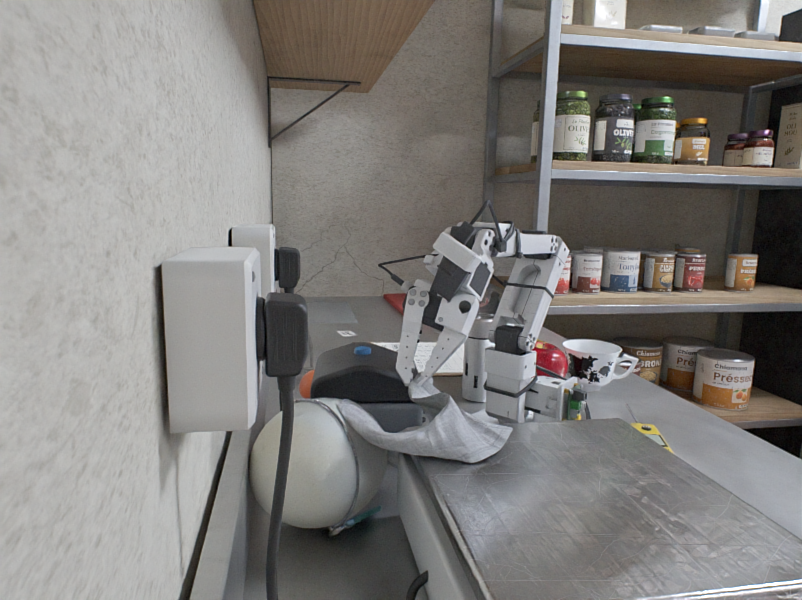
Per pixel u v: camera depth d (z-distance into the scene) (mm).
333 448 476
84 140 179
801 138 1641
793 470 656
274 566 349
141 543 242
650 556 339
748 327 2052
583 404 671
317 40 1127
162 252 286
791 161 1674
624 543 351
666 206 2022
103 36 198
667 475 441
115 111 211
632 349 1833
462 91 1822
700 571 326
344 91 1654
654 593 306
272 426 495
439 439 457
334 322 1387
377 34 1077
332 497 472
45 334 150
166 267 268
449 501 396
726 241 2070
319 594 433
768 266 1963
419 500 446
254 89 1003
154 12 273
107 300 200
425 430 464
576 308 1528
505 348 670
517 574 320
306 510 470
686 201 2032
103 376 195
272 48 1195
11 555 132
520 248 611
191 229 368
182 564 330
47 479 151
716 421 801
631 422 791
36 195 145
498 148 1875
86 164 181
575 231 1975
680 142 1579
